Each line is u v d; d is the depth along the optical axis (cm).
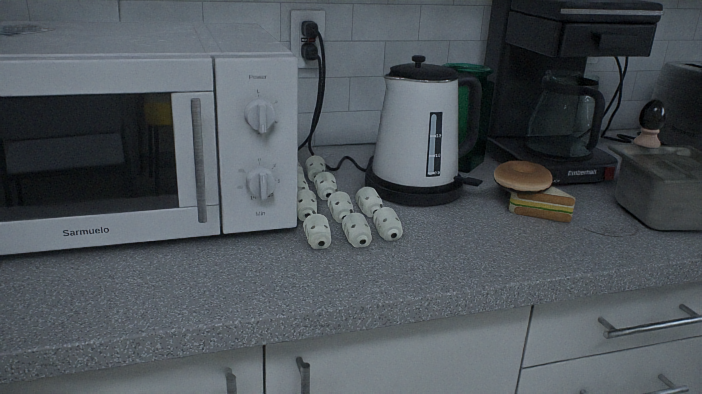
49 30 91.3
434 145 100.5
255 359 77.3
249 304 73.0
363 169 117.2
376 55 127.1
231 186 84.2
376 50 126.6
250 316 70.7
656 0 142.3
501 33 119.9
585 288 84.4
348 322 74.4
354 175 115.4
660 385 104.9
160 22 105.4
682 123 133.1
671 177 91.8
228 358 76.0
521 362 92.8
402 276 80.7
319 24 120.4
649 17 104.6
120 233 82.1
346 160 123.2
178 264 81.2
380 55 127.3
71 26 96.4
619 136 146.5
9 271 77.7
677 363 103.9
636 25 104.5
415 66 101.3
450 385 89.6
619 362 99.2
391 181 103.8
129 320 69.0
